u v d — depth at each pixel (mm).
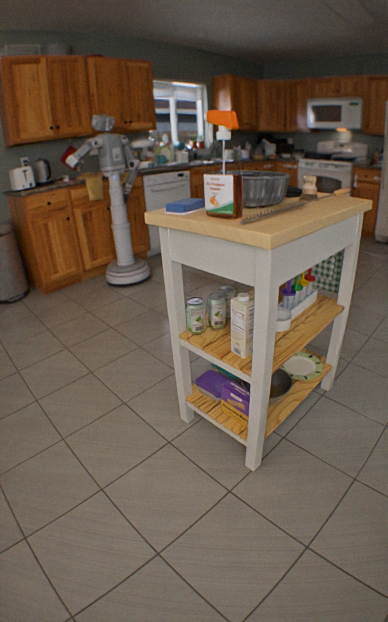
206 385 1254
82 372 1700
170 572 798
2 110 2171
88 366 1747
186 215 855
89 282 2844
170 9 2140
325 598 680
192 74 3449
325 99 3456
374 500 940
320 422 1300
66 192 2419
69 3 1764
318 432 1253
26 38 2095
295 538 869
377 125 3247
